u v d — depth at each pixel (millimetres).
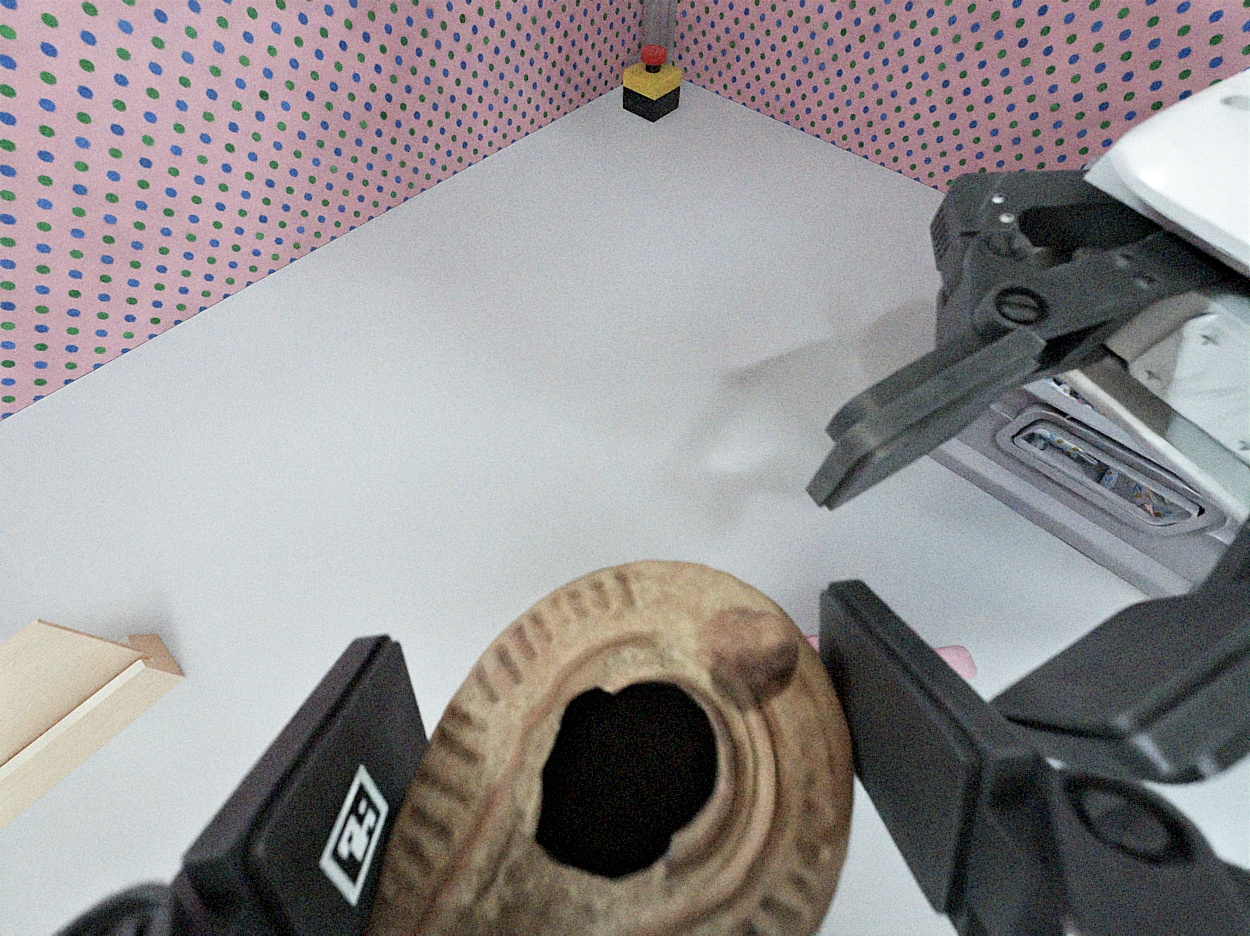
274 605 389
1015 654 384
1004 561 422
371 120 560
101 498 431
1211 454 100
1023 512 440
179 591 393
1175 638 70
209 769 334
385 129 578
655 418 487
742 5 700
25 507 425
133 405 480
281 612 387
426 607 391
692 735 97
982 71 578
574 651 82
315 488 440
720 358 527
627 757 96
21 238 409
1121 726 60
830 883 71
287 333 530
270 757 61
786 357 530
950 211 112
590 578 92
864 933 301
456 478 449
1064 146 574
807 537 428
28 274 424
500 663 84
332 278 574
